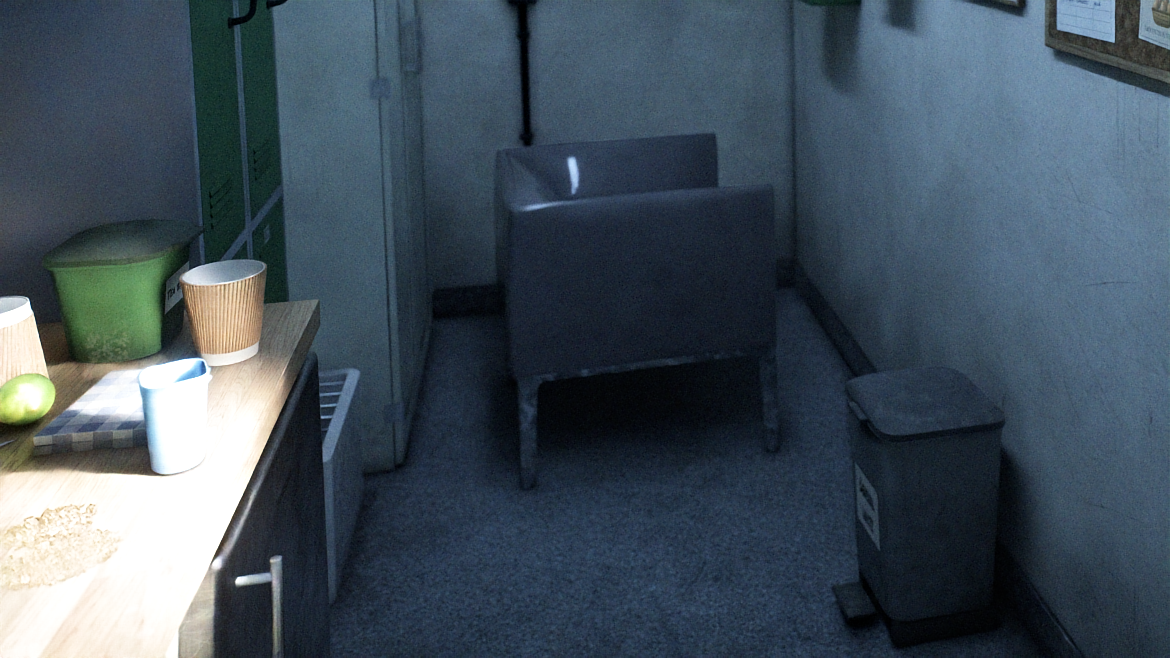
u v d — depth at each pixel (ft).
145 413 4.002
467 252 13.665
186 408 4.023
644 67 13.866
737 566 8.631
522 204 9.646
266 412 4.544
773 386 10.279
